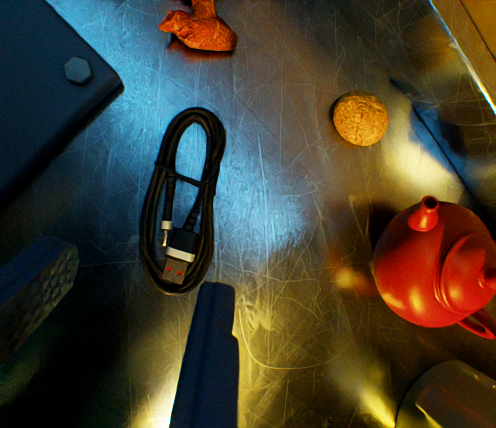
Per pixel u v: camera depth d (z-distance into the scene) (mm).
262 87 166
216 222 167
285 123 170
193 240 154
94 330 156
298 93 171
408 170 192
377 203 189
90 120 147
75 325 154
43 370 152
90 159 149
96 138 148
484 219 213
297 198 176
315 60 171
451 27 134
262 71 165
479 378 193
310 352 188
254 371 180
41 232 146
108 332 158
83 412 159
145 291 161
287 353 184
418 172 194
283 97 169
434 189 199
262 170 170
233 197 168
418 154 193
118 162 152
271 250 175
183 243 154
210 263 168
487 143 164
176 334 167
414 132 191
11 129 128
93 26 142
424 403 158
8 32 124
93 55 133
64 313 152
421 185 196
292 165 174
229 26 158
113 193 153
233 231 169
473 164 185
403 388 210
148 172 156
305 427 193
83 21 141
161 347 166
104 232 154
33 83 128
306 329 185
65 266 79
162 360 167
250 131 166
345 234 185
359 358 197
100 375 159
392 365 205
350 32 175
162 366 167
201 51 156
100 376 159
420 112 187
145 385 166
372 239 190
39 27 127
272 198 173
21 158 130
